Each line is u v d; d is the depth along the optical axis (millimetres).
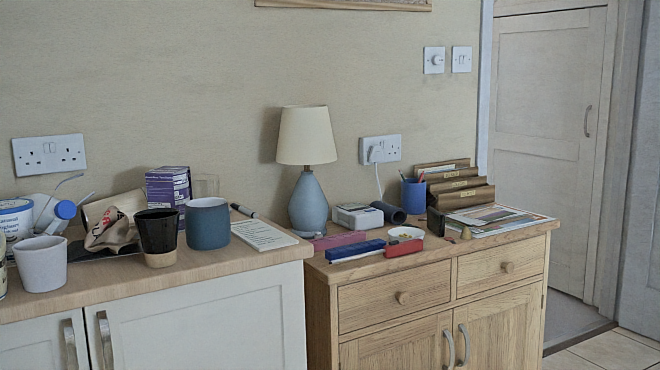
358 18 1621
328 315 1300
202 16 1393
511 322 1631
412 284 1403
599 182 2725
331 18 1576
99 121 1315
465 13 1821
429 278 1429
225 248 1134
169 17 1353
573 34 2760
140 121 1362
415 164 1828
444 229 1482
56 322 947
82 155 1285
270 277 1144
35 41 1219
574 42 2761
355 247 1356
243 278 1113
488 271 1539
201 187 1471
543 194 3046
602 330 2601
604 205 2731
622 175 2545
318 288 1327
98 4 1269
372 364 1389
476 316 1547
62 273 945
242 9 1441
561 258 2997
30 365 943
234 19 1435
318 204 1485
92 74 1289
